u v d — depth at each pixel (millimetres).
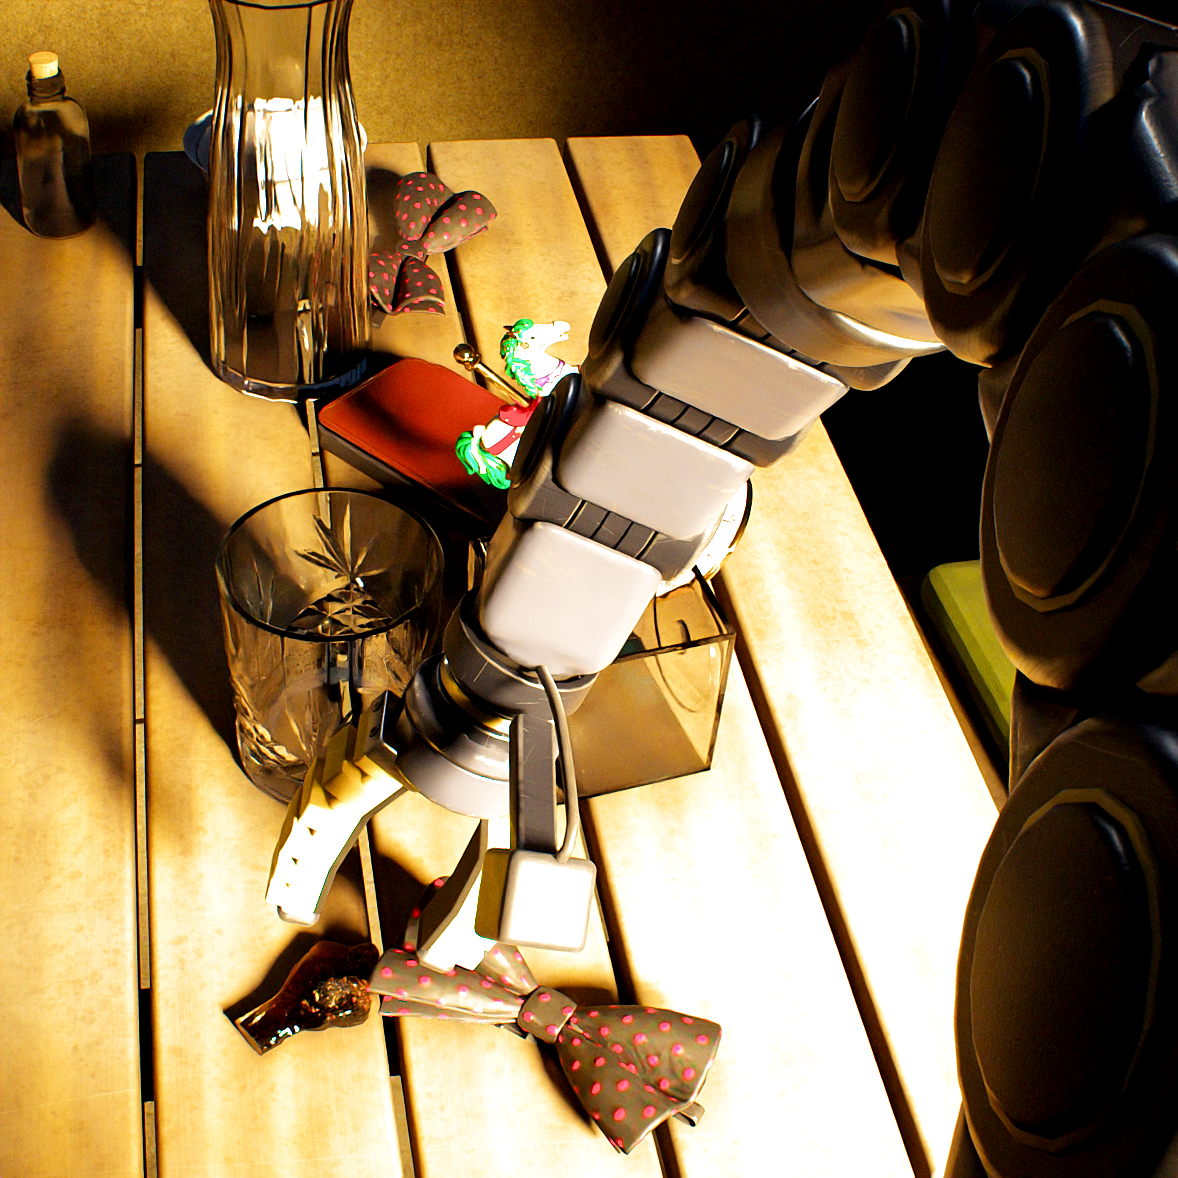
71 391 846
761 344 390
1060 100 213
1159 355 177
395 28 2044
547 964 625
